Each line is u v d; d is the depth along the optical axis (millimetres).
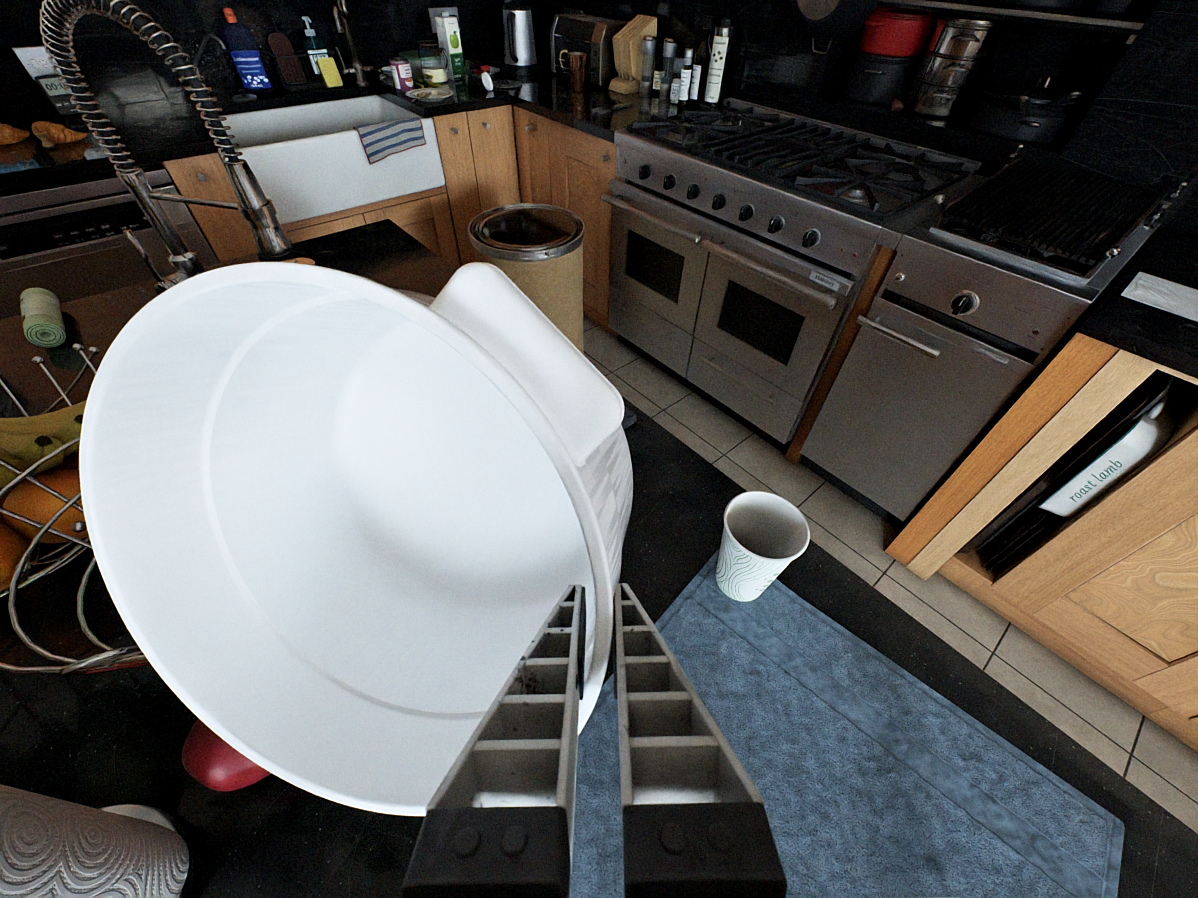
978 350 1177
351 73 2064
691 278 1755
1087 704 1312
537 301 1760
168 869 337
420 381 238
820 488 1800
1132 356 939
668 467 651
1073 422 1059
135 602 173
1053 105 1318
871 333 1369
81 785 399
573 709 113
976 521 1328
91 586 516
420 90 1980
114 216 1495
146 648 173
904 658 487
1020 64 1564
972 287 1138
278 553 223
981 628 1450
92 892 284
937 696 460
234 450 202
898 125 1590
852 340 1464
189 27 1780
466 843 84
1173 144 1192
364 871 367
